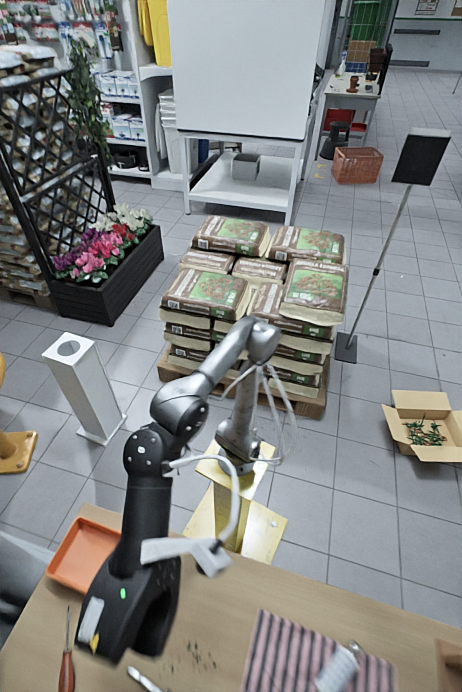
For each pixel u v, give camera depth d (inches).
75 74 81.34
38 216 84.47
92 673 24.60
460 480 68.39
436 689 24.09
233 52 104.93
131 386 84.35
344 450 72.77
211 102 115.83
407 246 130.97
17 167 81.75
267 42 101.12
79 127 90.37
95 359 61.17
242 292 68.07
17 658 25.13
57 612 27.00
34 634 26.07
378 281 115.13
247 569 29.04
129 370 87.88
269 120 114.81
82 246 96.25
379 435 75.27
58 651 25.41
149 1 123.16
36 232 85.10
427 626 26.47
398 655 25.31
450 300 108.19
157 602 17.88
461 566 58.18
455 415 74.22
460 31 380.60
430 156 58.27
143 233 106.28
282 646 25.61
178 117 121.89
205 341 73.91
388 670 24.73
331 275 64.41
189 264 75.06
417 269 120.19
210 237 75.19
